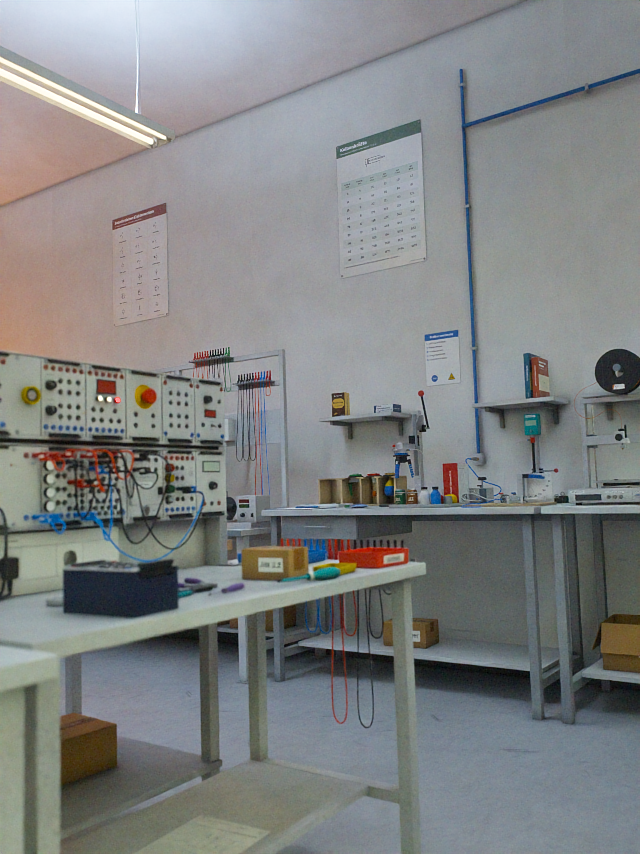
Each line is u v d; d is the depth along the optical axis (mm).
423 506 3684
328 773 2178
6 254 6922
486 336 4300
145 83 4992
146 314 5853
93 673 4474
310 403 4958
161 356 5748
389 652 3949
